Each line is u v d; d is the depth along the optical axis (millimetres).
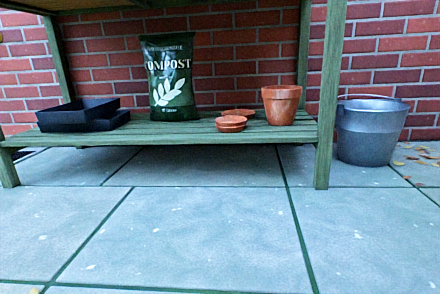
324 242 700
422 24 1217
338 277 591
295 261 644
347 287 565
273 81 1375
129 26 1356
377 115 1014
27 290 601
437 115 1348
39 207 951
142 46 1155
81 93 1509
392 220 774
